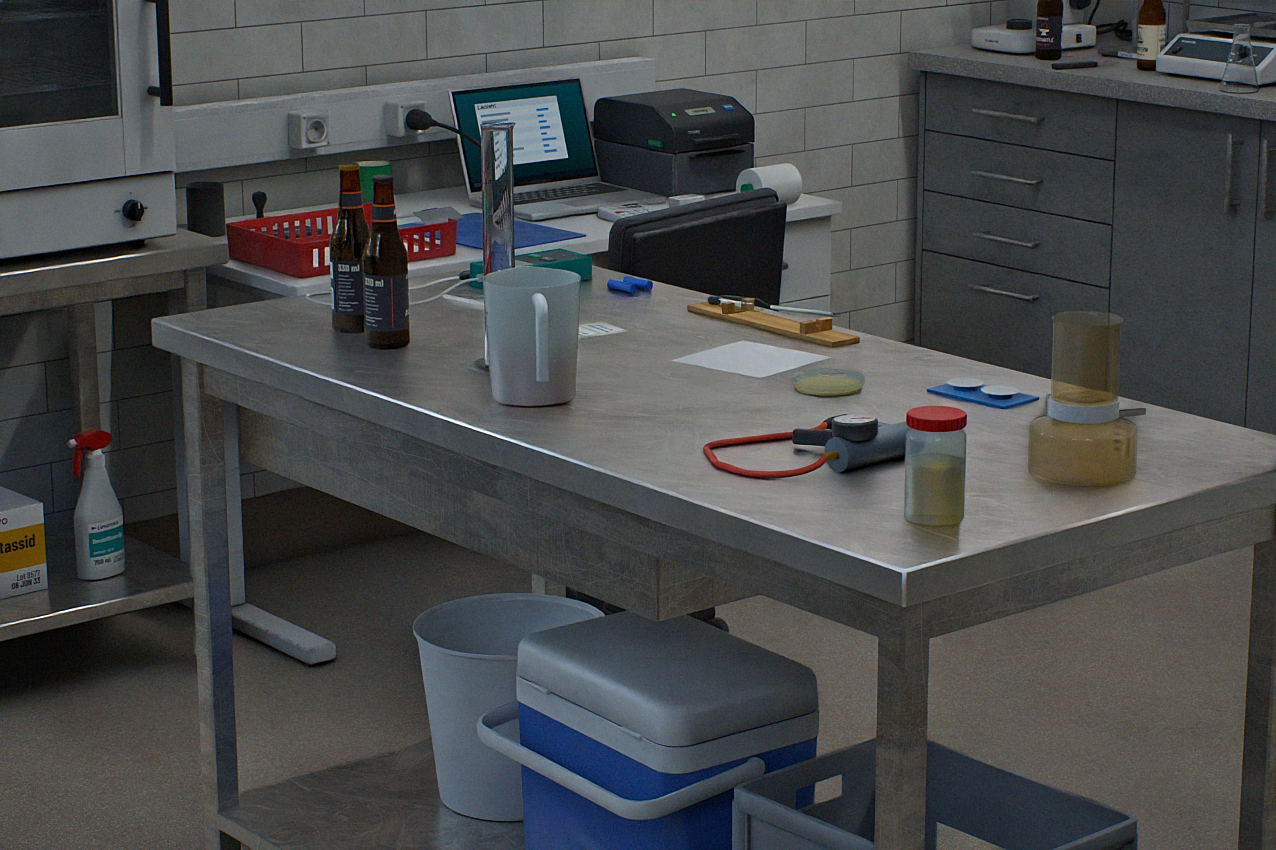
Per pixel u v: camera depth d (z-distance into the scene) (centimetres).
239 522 542.7
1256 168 597.1
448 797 411.0
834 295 672.5
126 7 483.4
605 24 613.2
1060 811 346.8
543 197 573.2
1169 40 684.0
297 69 566.5
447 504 361.6
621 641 379.3
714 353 374.5
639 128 583.2
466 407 347.5
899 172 678.0
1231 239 605.4
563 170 586.8
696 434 334.8
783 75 648.5
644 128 581.9
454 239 524.1
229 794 412.3
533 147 583.2
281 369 371.0
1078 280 641.7
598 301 406.0
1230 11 669.2
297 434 387.5
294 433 388.1
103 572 516.9
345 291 384.9
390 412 352.4
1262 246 599.3
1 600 505.6
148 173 494.2
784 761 366.4
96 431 512.7
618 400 350.6
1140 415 342.6
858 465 319.0
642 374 363.6
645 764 359.4
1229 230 605.5
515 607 424.0
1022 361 659.5
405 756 431.9
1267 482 318.2
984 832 357.4
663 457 325.0
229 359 381.1
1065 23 671.5
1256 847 337.4
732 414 343.7
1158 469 319.3
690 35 628.8
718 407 347.1
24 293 479.4
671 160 576.9
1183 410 623.8
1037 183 642.0
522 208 562.3
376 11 575.6
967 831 359.7
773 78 646.8
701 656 373.4
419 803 413.9
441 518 363.2
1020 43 656.6
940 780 361.8
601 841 371.4
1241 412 611.1
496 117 578.8
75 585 513.8
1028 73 637.6
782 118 651.0
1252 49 609.6
